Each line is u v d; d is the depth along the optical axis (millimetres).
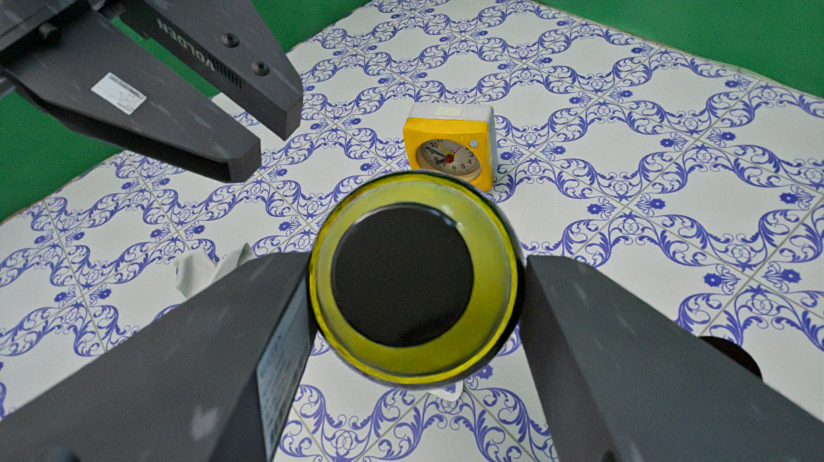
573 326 95
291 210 557
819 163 458
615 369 83
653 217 457
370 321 86
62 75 157
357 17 798
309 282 123
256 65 175
